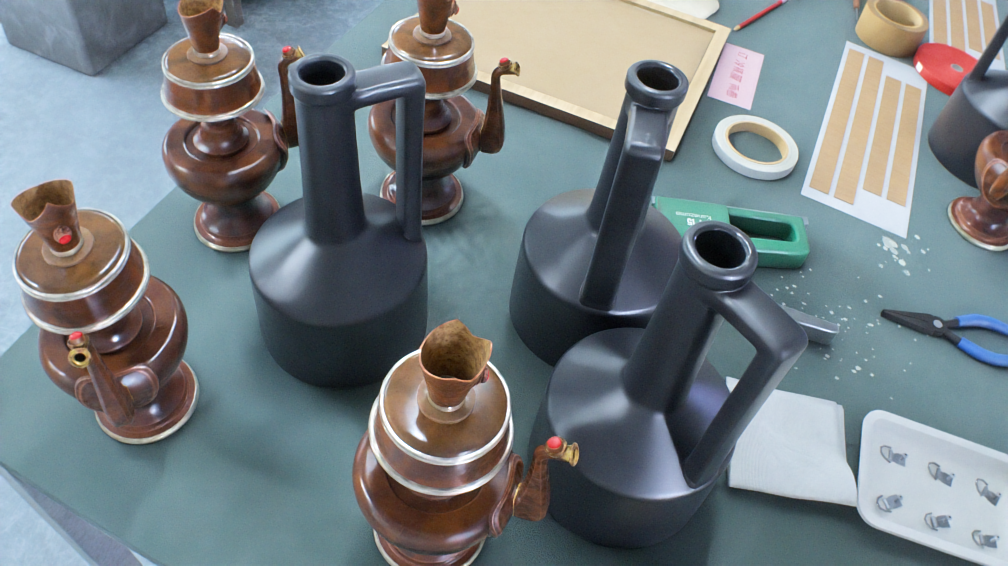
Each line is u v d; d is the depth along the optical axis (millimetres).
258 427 628
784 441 663
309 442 625
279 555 563
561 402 557
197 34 585
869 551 613
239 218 737
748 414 456
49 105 2113
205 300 704
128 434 601
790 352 404
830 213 876
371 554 572
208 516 575
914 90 1071
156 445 607
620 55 1007
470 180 844
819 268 817
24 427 601
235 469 602
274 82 2272
